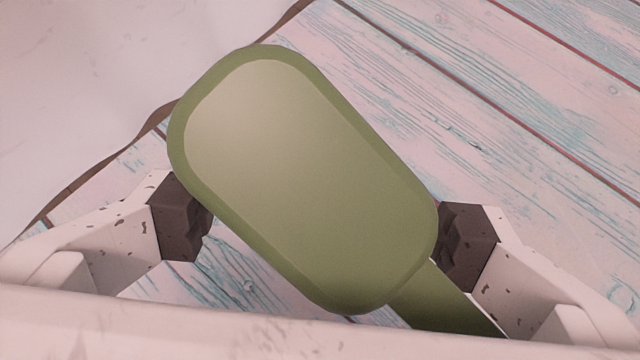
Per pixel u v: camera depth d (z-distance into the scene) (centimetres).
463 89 39.8
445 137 37.5
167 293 31.2
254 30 40.9
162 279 31.6
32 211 33.2
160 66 34.1
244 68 6.5
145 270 8.5
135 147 36.7
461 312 7.8
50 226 33.4
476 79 40.4
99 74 29.9
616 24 44.0
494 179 35.7
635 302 31.2
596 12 44.7
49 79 26.4
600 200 34.9
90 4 25.9
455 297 7.9
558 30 43.4
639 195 35.2
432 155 36.6
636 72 41.1
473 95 39.5
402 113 38.5
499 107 39.0
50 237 6.6
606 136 37.7
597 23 44.0
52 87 27.0
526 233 33.6
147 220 8.0
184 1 30.9
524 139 37.5
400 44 42.2
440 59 41.4
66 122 30.1
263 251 7.0
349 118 7.0
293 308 30.8
